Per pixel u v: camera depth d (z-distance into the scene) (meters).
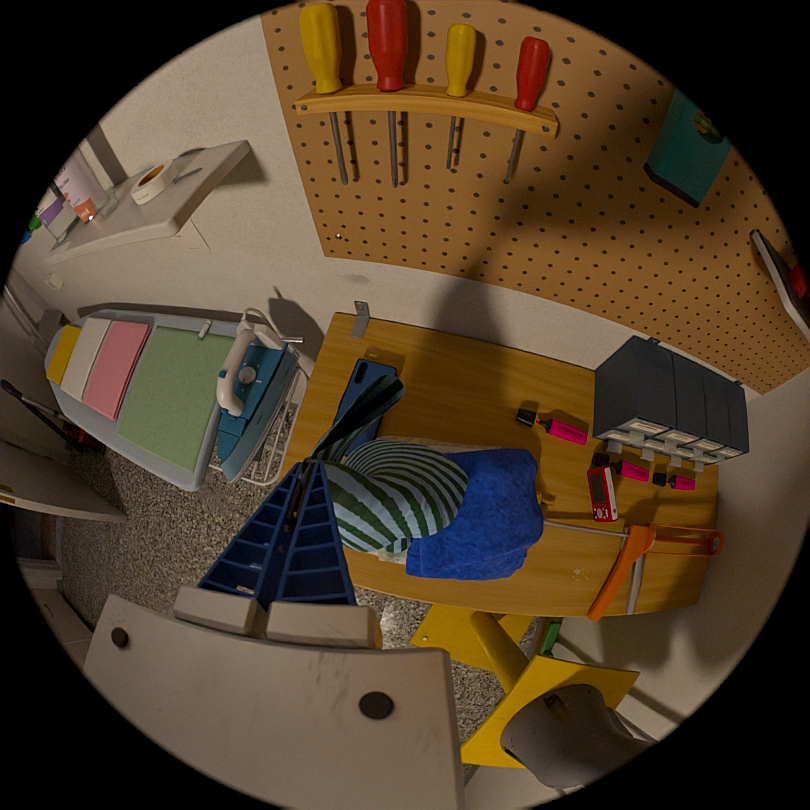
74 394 0.595
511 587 0.456
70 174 0.143
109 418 0.572
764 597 0.205
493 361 0.570
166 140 0.222
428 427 0.536
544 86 0.138
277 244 0.440
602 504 0.455
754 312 0.226
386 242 0.376
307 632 0.063
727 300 0.245
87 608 1.090
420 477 0.323
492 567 0.434
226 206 0.361
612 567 0.454
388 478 0.273
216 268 0.522
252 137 0.246
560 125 0.170
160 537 1.312
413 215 0.324
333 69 0.138
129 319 0.679
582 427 0.532
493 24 0.091
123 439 0.576
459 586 0.460
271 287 0.564
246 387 0.552
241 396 0.547
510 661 0.697
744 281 0.202
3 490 0.418
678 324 0.334
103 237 0.216
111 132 0.162
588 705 0.340
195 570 1.271
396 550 0.398
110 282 0.610
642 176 0.179
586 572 0.455
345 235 0.375
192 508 1.368
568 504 0.493
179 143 0.234
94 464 1.421
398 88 0.155
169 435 0.577
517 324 0.510
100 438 0.577
